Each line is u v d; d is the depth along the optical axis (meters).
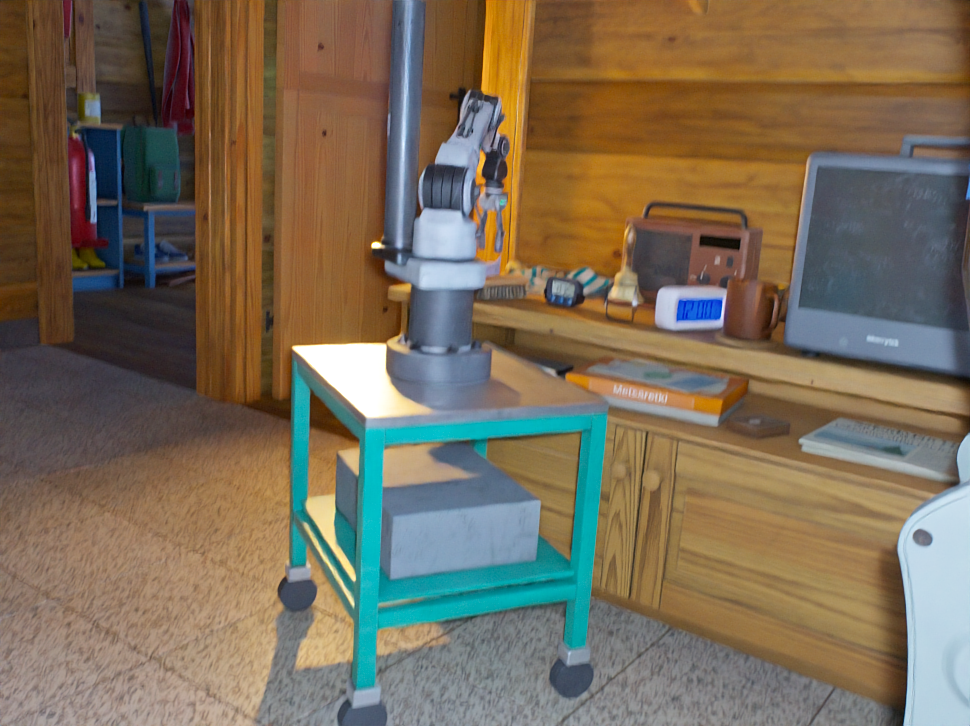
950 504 0.500
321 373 1.438
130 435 2.635
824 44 1.773
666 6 1.949
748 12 1.850
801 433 1.657
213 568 1.854
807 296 1.436
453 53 3.410
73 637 1.568
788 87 1.829
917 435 1.638
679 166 1.982
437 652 1.596
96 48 5.050
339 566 1.441
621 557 1.694
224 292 2.924
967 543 0.498
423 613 1.328
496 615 1.737
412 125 1.459
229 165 2.846
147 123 5.262
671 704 1.484
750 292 1.509
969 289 0.578
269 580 1.819
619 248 2.096
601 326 1.636
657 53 1.976
